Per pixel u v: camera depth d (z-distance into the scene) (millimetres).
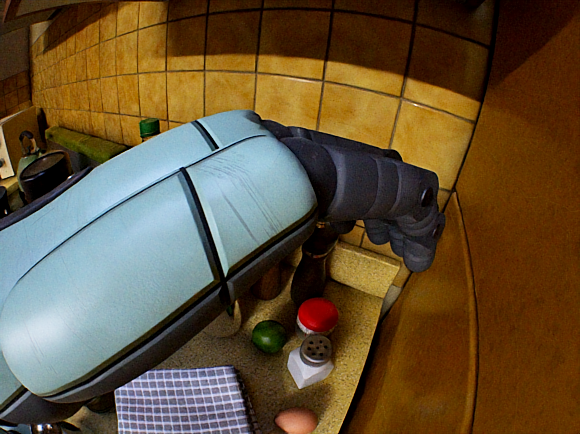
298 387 307
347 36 285
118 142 613
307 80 342
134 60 443
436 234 74
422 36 245
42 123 934
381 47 276
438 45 242
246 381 310
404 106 306
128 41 421
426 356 186
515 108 141
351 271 458
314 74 332
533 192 107
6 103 732
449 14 211
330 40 297
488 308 123
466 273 181
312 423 236
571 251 62
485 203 182
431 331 204
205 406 224
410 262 84
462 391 102
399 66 280
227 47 358
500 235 140
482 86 242
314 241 345
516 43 128
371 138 348
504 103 164
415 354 215
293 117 381
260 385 307
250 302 432
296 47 320
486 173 193
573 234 63
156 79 447
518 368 67
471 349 121
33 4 102
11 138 618
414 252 80
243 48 349
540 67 95
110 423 196
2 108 714
